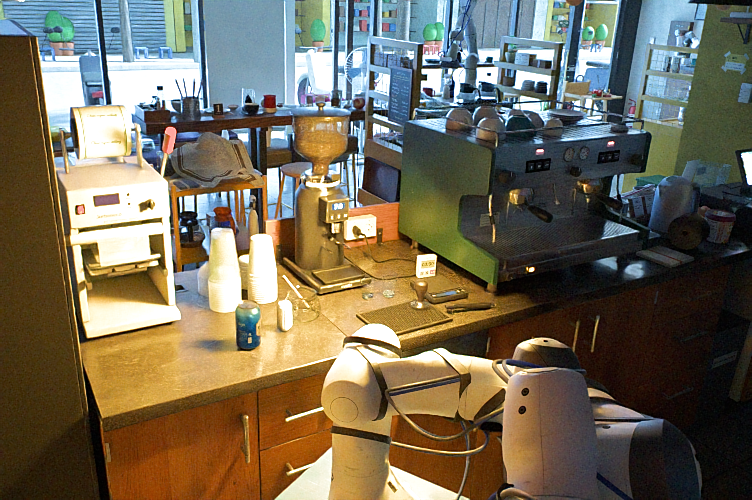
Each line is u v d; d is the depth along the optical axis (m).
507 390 0.665
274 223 2.326
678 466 0.632
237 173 3.544
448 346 2.009
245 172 3.581
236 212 4.011
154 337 1.833
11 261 1.345
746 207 2.847
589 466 0.603
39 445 1.500
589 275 2.358
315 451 1.877
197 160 3.620
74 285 1.834
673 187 2.692
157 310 1.896
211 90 6.834
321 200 2.113
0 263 1.336
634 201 2.948
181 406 1.583
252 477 1.793
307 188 2.165
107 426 1.503
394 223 2.589
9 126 1.266
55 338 1.440
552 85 4.390
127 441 1.569
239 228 3.920
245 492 1.798
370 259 2.421
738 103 4.498
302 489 1.428
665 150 5.429
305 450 1.857
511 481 0.614
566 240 2.284
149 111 3.952
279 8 6.913
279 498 1.400
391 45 3.992
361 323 1.955
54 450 1.522
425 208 2.353
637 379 2.600
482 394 1.144
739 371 3.105
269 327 1.911
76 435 1.537
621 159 2.321
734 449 2.966
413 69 3.835
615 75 9.768
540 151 2.112
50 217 1.355
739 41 4.428
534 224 2.431
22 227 1.335
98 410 1.538
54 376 1.466
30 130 1.286
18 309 1.382
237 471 1.761
